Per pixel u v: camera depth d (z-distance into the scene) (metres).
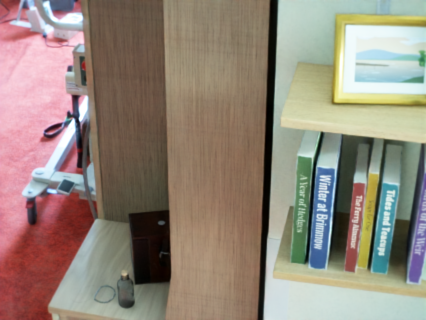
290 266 1.607
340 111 1.440
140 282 2.186
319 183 1.499
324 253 1.576
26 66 5.037
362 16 1.403
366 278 1.576
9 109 4.604
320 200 1.517
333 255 1.633
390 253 1.637
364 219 1.541
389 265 1.607
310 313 1.913
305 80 1.533
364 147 1.578
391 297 1.842
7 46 5.273
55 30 5.350
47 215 3.801
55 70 4.989
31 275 3.458
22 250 3.593
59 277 3.449
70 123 4.468
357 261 1.618
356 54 1.434
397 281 1.568
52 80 4.883
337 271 1.594
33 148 4.271
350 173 1.702
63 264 3.518
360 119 1.418
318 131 1.553
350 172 1.700
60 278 3.444
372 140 1.639
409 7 1.496
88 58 2.161
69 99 4.693
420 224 1.489
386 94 1.452
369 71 1.443
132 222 2.160
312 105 1.457
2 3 5.851
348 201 1.737
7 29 5.491
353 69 1.443
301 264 1.611
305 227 1.564
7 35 5.412
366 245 1.570
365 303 1.866
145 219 2.171
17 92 4.766
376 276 1.581
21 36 5.395
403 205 1.714
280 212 1.787
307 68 1.573
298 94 1.489
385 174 1.504
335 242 1.667
